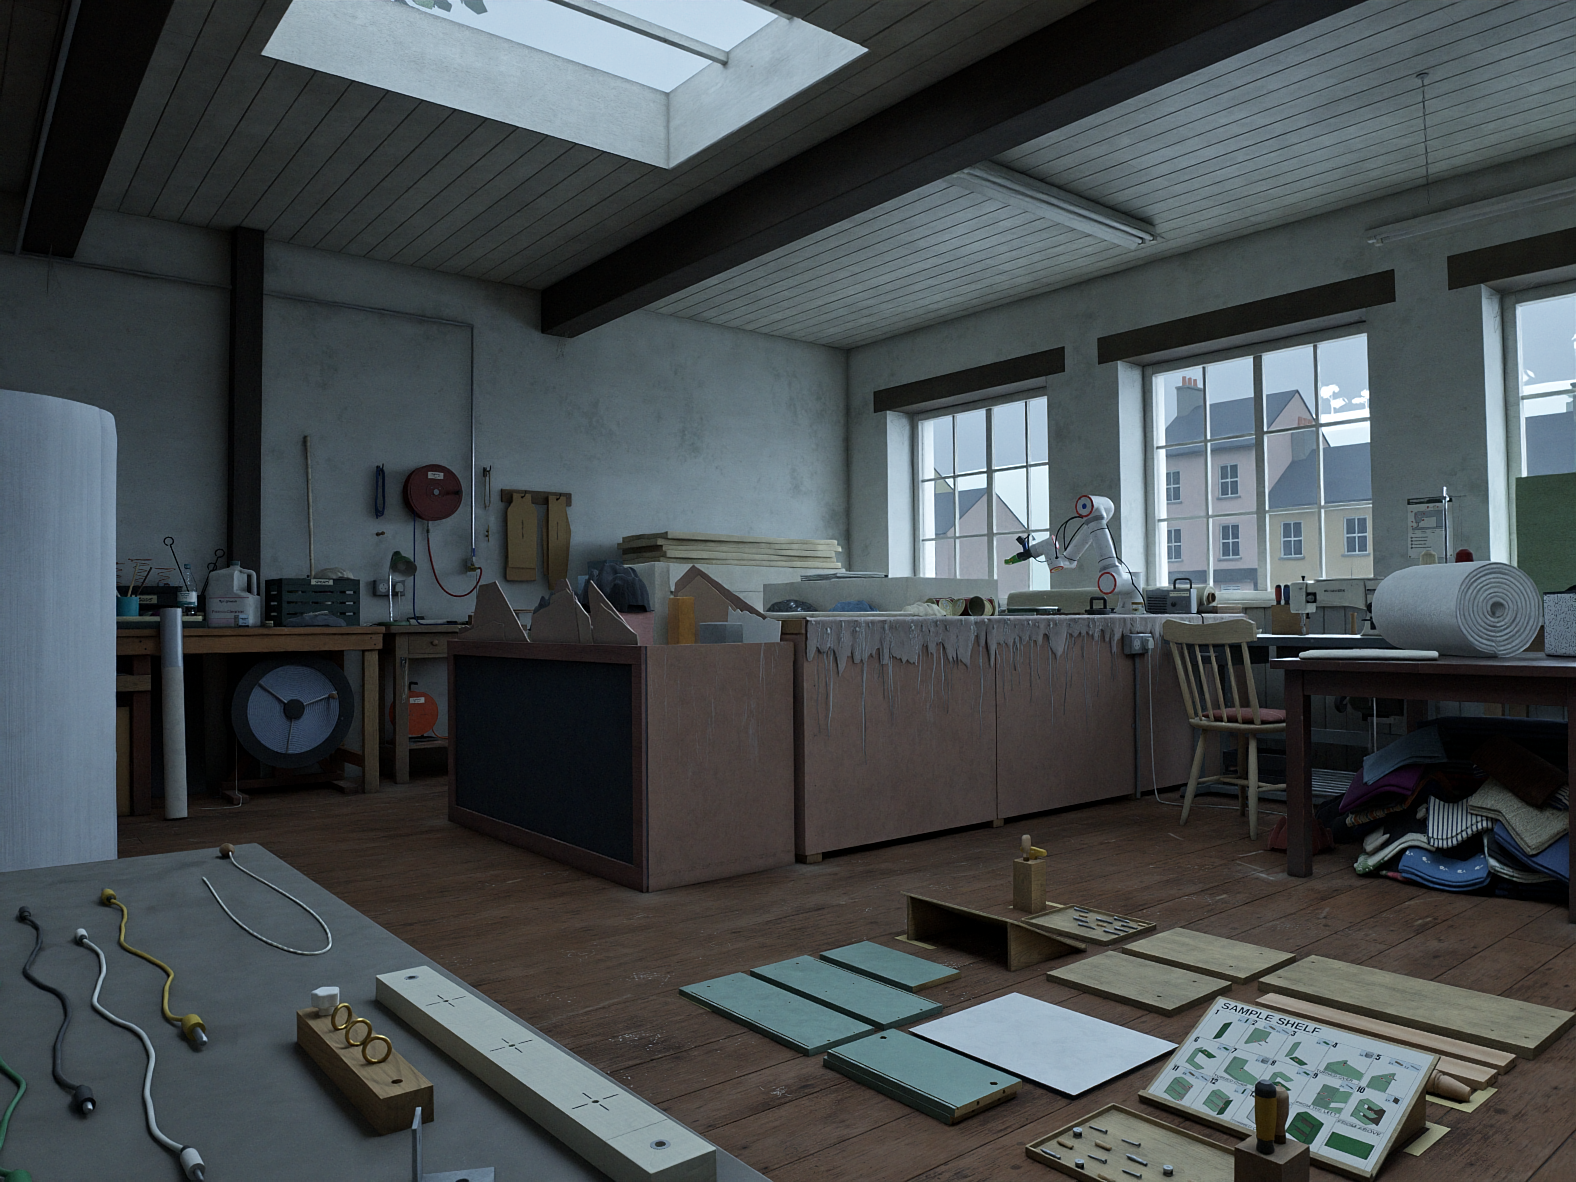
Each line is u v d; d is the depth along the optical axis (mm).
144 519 5529
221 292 5781
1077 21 3745
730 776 3741
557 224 5802
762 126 4657
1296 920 3100
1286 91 4335
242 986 958
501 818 4396
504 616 4380
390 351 6356
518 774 4273
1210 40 3422
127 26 3243
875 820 4116
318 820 4812
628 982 2646
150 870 1408
